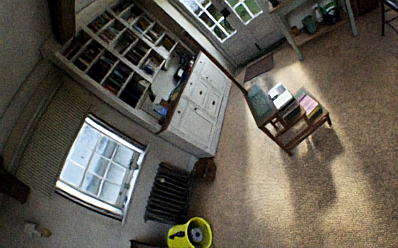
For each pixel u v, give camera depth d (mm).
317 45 1725
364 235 586
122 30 1614
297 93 1373
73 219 863
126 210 1347
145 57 1880
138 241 1283
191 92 2123
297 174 1184
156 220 1476
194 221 1377
